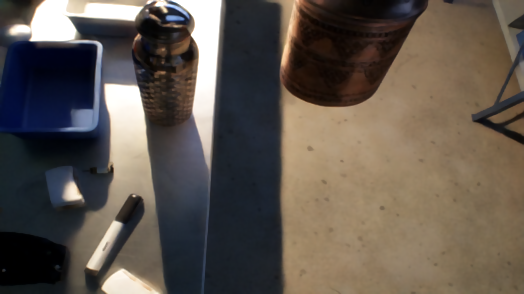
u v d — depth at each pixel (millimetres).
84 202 532
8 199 524
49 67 592
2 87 504
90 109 582
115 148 573
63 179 520
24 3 629
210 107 620
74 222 529
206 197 570
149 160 575
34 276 479
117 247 527
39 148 554
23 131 490
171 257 535
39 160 549
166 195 562
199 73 637
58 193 513
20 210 522
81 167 555
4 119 504
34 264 484
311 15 274
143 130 589
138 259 527
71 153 560
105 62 616
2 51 594
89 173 554
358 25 262
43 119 565
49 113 570
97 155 565
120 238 532
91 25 593
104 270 515
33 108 568
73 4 588
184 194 566
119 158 569
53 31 620
